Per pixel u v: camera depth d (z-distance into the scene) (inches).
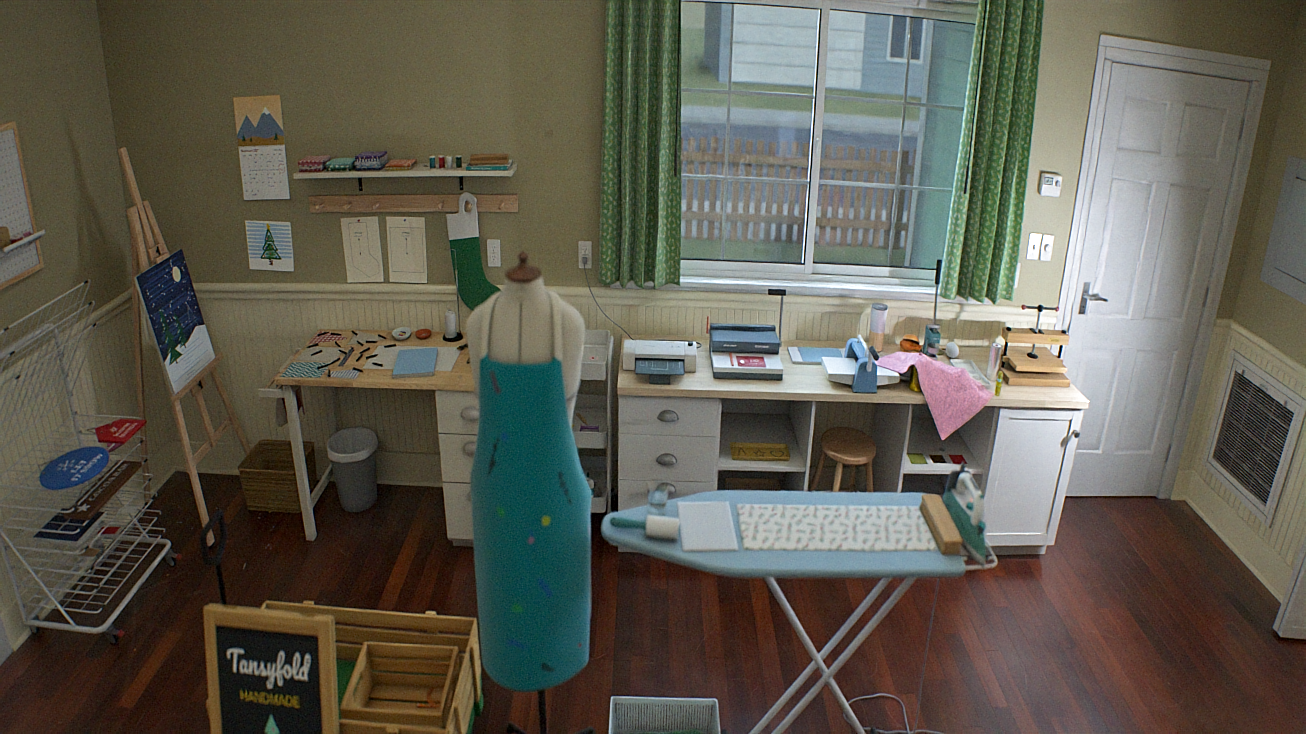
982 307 151.31
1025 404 134.82
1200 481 161.06
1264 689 115.82
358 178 145.07
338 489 155.27
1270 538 139.05
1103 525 157.65
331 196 145.63
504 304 81.41
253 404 161.44
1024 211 145.65
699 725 113.92
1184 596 137.04
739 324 146.98
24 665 113.17
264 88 139.31
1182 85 136.41
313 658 85.32
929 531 91.41
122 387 147.51
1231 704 113.54
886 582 96.36
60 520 117.72
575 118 141.52
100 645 118.87
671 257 147.32
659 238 143.44
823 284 151.13
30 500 111.37
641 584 141.43
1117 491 166.46
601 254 145.41
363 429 159.83
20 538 113.95
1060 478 140.75
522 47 137.29
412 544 148.64
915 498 97.73
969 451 147.48
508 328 81.11
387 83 139.31
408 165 138.90
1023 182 140.56
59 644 118.01
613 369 152.55
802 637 97.04
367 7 134.69
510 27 136.11
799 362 144.43
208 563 88.47
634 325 154.69
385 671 106.06
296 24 135.48
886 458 150.22
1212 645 125.39
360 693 97.69
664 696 118.71
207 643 85.09
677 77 132.96
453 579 140.47
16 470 111.97
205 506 142.83
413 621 104.31
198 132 141.92
